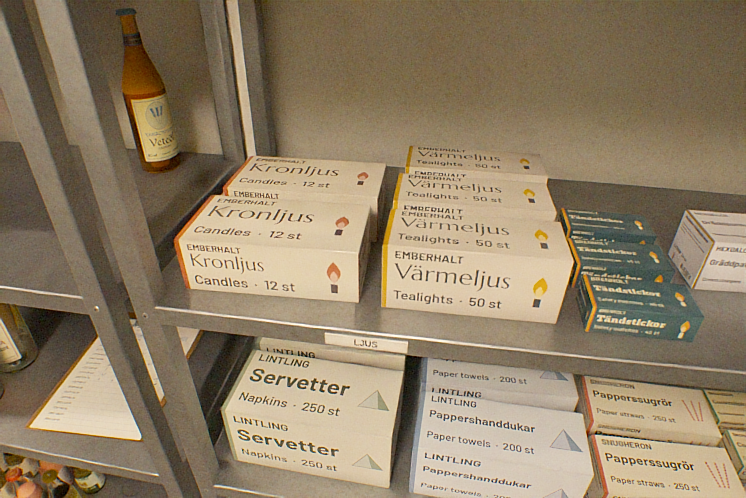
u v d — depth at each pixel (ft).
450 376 2.598
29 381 3.007
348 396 2.438
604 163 2.738
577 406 2.785
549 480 2.191
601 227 2.088
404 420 2.824
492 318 1.765
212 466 2.431
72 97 1.368
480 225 1.773
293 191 2.095
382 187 2.231
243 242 1.751
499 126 2.718
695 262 1.900
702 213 1.977
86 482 3.611
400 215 1.828
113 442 2.661
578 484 2.169
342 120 2.841
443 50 2.543
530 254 1.618
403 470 2.557
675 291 1.715
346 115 2.820
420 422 2.351
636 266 1.844
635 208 2.487
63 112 3.090
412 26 2.501
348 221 1.884
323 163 2.346
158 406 2.270
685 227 1.995
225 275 1.828
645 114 2.556
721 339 1.676
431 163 2.238
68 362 3.152
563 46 2.440
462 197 1.957
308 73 2.719
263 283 1.829
